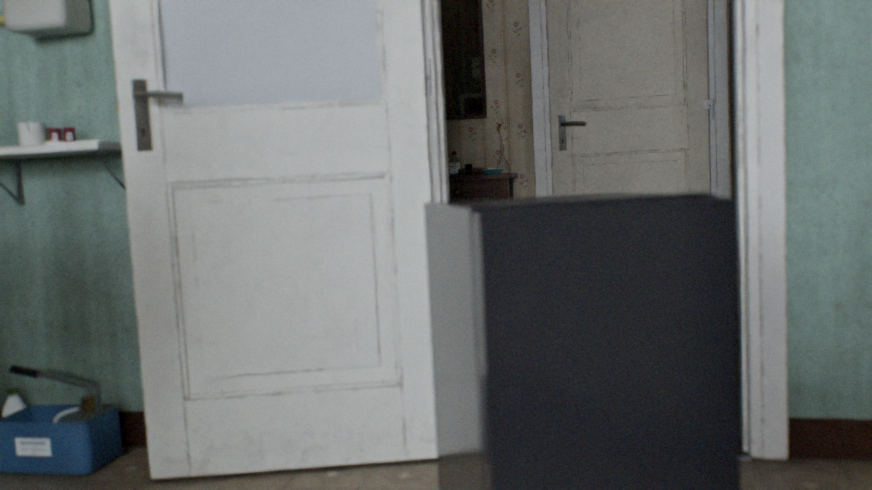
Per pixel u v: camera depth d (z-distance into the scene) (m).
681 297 1.365
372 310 2.087
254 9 2.011
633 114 3.981
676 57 3.927
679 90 3.940
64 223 2.357
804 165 1.946
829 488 1.829
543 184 4.090
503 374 1.312
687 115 3.932
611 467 1.365
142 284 2.033
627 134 3.996
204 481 2.073
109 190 2.317
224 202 2.034
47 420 2.357
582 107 4.039
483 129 4.132
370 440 2.114
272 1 2.013
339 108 2.031
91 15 2.273
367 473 2.070
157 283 2.036
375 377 2.113
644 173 4.004
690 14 3.882
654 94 3.956
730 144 3.905
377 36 2.026
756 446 2.036
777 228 1.962
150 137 1.998
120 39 1.976
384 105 2.039
